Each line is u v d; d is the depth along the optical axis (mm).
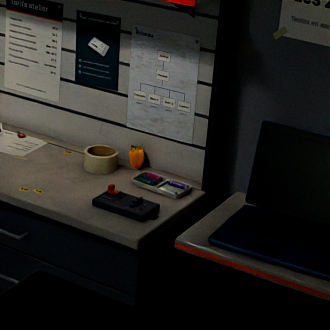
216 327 2368
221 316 2379
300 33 2082
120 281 2088
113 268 2086
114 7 2301
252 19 2138
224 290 2343
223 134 2286
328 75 2081
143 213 2087
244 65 2190
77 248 2126
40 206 2131
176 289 2279
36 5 2432
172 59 2257
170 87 2288
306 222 2117
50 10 2412
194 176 2339
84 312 504
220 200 2357
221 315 2377
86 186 2253
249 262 1943
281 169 2130
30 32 2473
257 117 2218
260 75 2176
